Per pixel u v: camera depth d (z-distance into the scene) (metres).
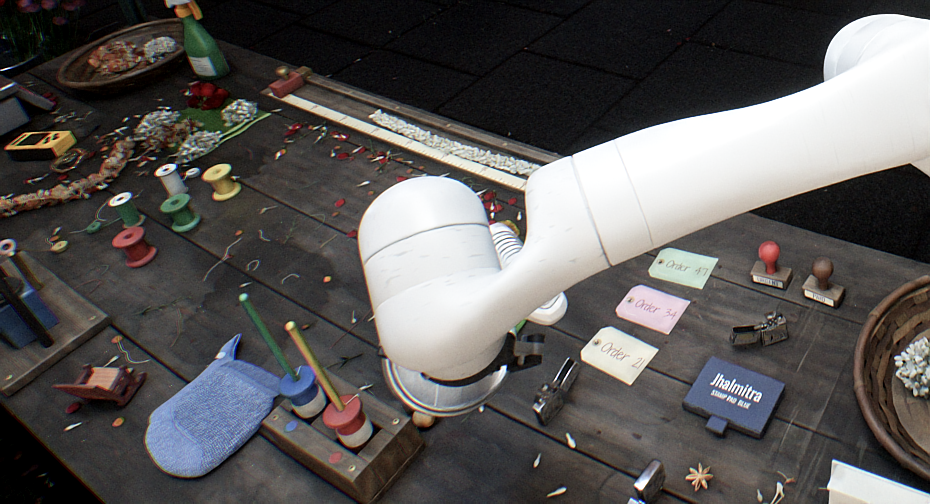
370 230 0.371
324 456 0.758
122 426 0.824
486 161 1.284
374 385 0.908
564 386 0.891
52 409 0.834
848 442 0.860
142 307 0.993
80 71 1.527
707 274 1.095
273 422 0.789
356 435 0.765
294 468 0.799
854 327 1.013
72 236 1.111
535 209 0.391
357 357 0.944
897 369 0.944
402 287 0.356
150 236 1.122
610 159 0.412
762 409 0.880
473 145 1.346
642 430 0.870
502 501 0.784
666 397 0.912
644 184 0.406
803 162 0.433
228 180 1.212
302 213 1.196
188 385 0.872
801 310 1.039
